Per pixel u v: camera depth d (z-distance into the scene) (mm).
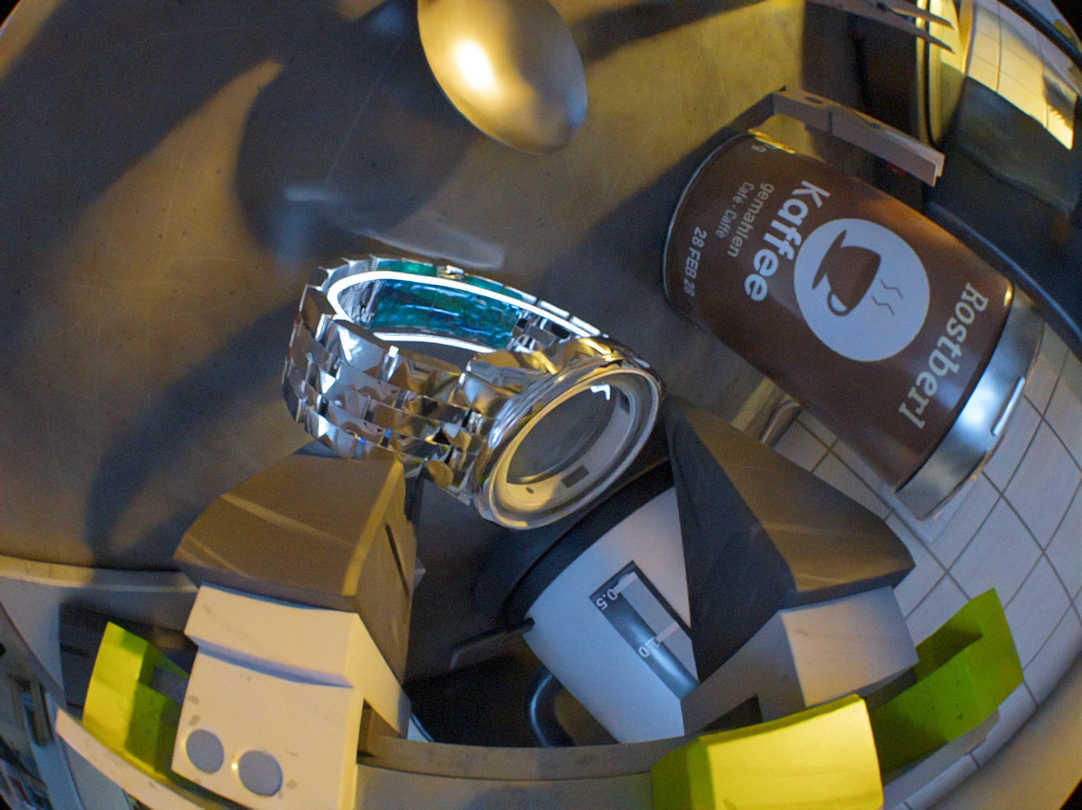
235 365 96
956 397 80
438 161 94
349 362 60
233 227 76
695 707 66
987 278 76
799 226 113
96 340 66
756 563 56
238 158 67
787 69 125
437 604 238
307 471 62
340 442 66
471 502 77
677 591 189
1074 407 194
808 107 121
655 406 86
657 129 120
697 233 141
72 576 81
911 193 202
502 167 104
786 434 447
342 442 66
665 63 103
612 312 164
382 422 64
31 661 74
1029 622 195
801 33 114
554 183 116
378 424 64
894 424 100
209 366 91
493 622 240
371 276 85
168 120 52
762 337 136
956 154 171
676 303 175
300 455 66
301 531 50
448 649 298
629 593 194
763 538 55
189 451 100
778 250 119
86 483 80
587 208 127
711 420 90
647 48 97
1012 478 256
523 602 226
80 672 84
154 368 81
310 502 56
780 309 124
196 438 99
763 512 60
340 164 82
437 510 181
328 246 93
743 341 147
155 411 87
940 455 87
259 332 95
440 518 186
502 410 67
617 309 165
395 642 61
